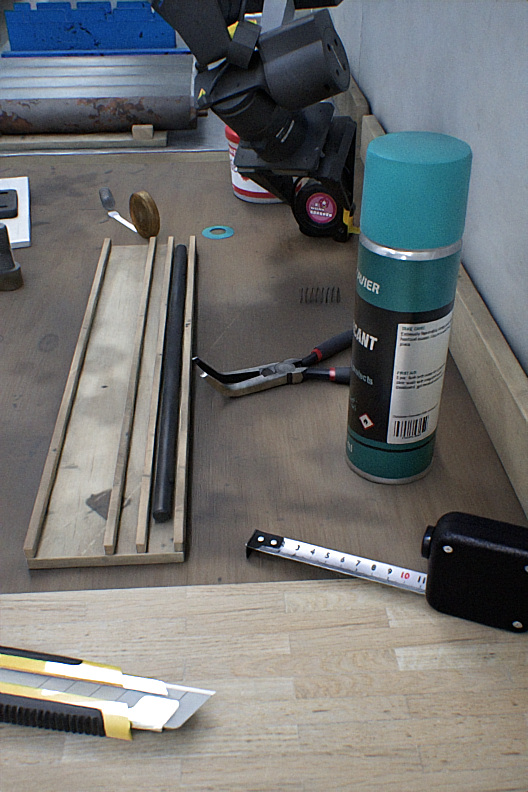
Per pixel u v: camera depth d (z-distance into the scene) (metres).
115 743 0.420
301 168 0.824
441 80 0.823
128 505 0.558
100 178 1.121
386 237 0.488
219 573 0.520
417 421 0.560
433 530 0.473
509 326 0.649
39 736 0.424
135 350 0.709
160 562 0.526
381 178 0.474
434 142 0.487
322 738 0.422
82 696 0.424
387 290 0.506
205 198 1.056
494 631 0.478
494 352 0.624
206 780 0.403
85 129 1.239
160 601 0.498
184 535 0.536
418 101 0.922
